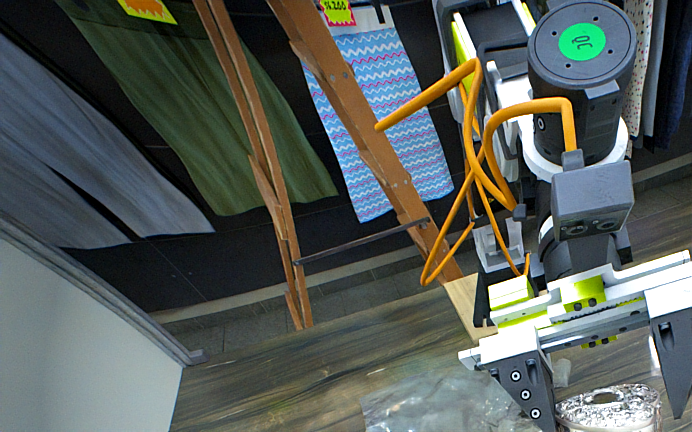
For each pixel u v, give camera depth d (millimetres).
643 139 2372
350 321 926
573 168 258
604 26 273
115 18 1659
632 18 2019
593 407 294
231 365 870
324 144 2156
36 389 626
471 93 332
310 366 841
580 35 271
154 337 832
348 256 2499
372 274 2610
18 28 1866
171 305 2368
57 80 1711
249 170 1885
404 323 899
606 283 304
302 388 801
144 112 1750
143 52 1690
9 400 599
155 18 1642
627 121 2232
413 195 1596
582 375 735
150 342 831
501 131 343
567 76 260
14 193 1825
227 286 2386
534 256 346
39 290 711
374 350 851
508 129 329
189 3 1722
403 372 798
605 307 304
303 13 1284
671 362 282
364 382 792
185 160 1826
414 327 886
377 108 1900
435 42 2095
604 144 295
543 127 289
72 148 1783
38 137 1760
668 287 288
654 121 2241
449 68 522
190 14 1671
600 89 258
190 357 871
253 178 1905
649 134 2213
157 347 841
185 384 845
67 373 667
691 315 279
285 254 1895
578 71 261
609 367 740
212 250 2269
